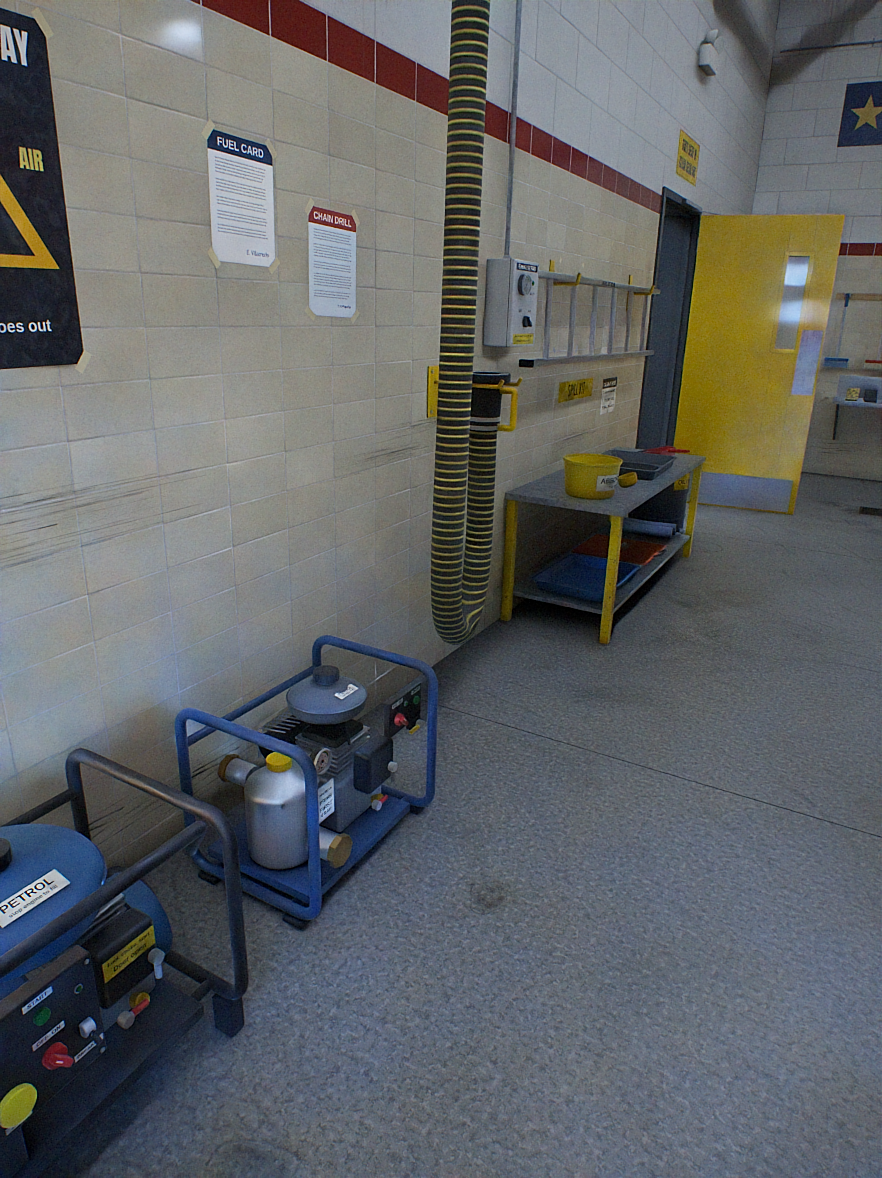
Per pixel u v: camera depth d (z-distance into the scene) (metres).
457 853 2.075
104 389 1.608
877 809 2.308
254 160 1.840
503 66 2.768
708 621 3.729
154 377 1.713
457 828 2.176
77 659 1.674
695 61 4.783
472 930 1.815
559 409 3.860
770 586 4.250
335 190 2.113
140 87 1.543
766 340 5.539
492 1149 1.329
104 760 1.499
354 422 2.392
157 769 1.941
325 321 2.182
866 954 1.768
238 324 1.900
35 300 1.440
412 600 2.921
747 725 2.776
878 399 7.090
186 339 1.769
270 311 1.987
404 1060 1.489
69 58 1.406
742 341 5.600
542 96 3.075
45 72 1.372
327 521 2.367
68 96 1.418
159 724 1.919
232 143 1.773
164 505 1.805
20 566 1.518
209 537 1.950
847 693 3.038
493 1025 1.569
